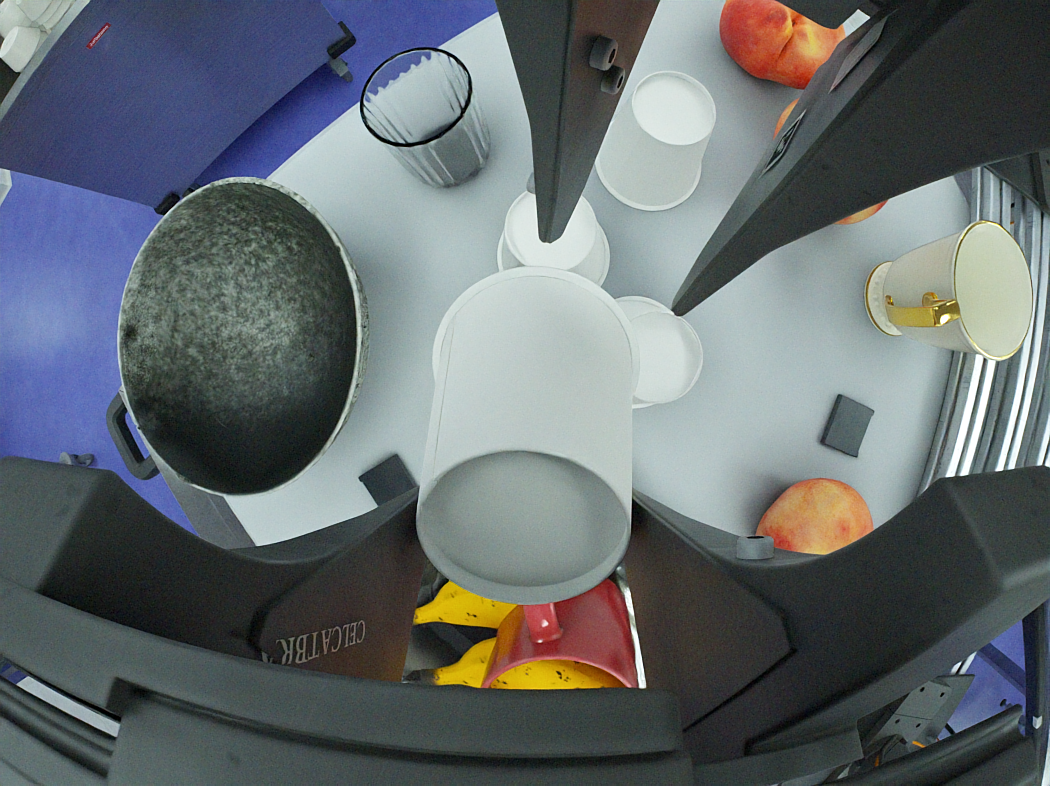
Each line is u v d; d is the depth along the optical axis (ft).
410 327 1.171
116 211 4.794
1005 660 2.550
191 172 3.992
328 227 0.830
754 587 0.197
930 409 1.092
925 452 1.106
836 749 0.171
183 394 1.051
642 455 1.166
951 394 1.049
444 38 4.311
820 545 0.913
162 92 2.845
